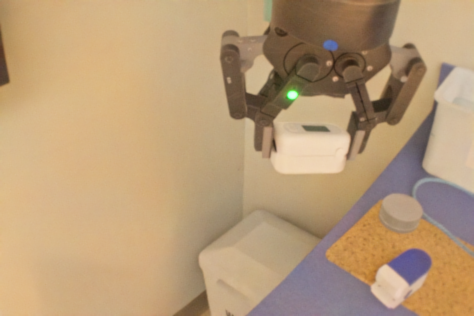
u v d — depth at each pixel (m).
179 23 0.785
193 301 1.259
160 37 0.762
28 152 0.625
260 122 0.269
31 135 0.619
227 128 1.053
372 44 0.190
